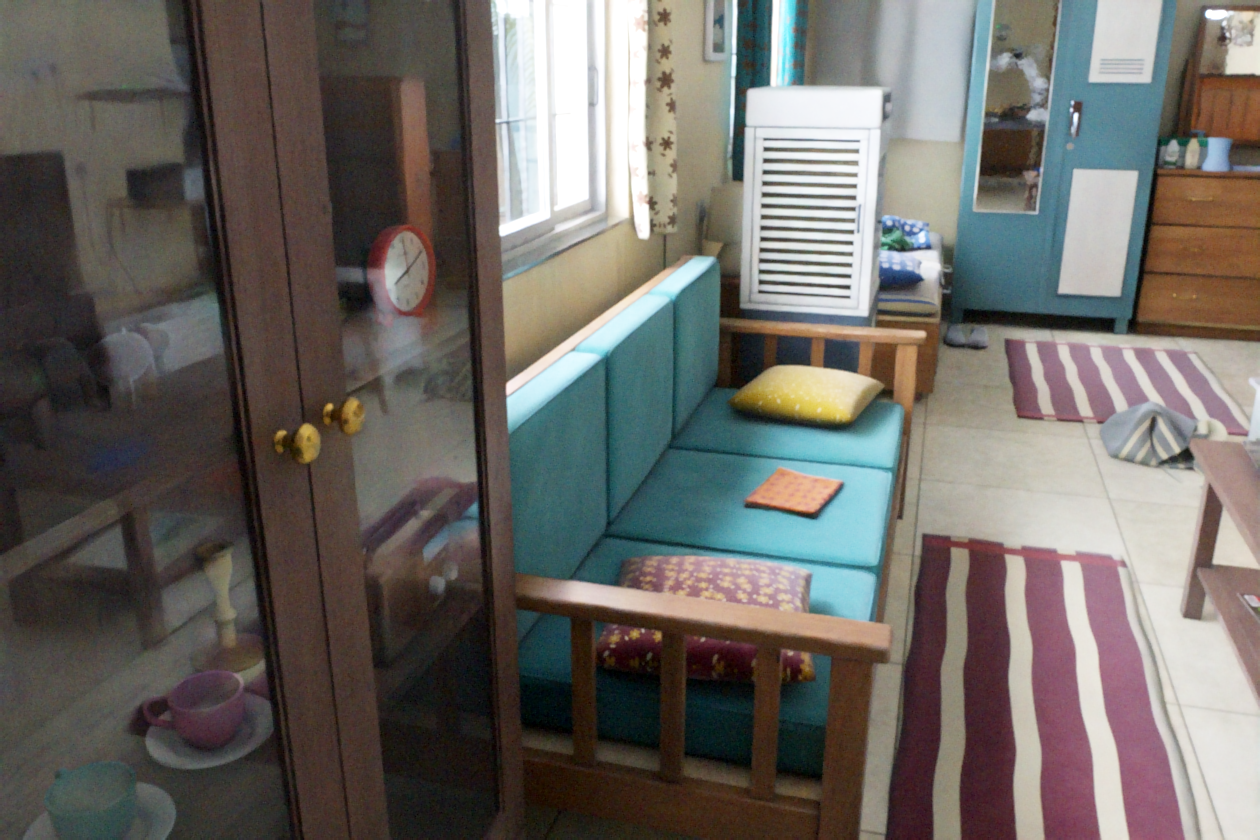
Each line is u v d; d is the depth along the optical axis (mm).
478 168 1190
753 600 1725
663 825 1651
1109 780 2043
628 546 2164
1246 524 2099
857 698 1468
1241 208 5065
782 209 3211
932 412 4219
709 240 3962
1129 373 4727
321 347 915
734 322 3192
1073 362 4901
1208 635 2569
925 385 4294
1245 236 5097
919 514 3271
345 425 914
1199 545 2579
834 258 3195
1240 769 2077
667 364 2557
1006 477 3558
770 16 4231
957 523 3206
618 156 3044
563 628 1847
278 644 893
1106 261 5282
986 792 2014
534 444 1740
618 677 1705
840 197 3150
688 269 2908
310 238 884
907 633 2591
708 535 2211
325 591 957
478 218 1202
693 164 3838
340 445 960
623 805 1661
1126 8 4913
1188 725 2219
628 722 1687
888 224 5317
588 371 2003
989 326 5581
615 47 2950
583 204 3003
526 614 1776
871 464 2620
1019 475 3575
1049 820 1938
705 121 3963
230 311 798
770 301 3292
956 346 5161
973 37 5596
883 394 4448
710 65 3961
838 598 1948
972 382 4610
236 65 771
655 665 1647
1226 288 5193
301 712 935
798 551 2148
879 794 2020
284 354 863
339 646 989
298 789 941
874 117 3035
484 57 1178
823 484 2435
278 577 883
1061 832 1907
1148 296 5311
